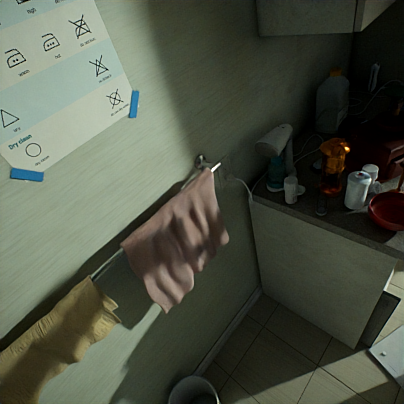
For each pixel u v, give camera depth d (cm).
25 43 43.9
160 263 77.9
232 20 76.0
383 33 134.1
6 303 56.6
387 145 92.1
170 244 76.0
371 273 93.7
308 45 111.8
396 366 130.3
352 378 132.0
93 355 81.5
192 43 68.8
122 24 54.4
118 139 62.9
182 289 90.2
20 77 45.0
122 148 64.6
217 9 70.8
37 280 60.0
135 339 94.3
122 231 73.4
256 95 97.1
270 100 105.0
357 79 155.4
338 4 67.3
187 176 85.0
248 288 157.1
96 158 60.5
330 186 96.9
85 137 56.9
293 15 75.8
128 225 74.2
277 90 106.2
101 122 58.4
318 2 69.9
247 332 159.2
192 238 83.8
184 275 86.5
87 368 81.6
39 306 62.6
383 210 89.0
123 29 54.9
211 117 83.7
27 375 57.7
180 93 71.6
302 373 138.4
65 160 55.6
